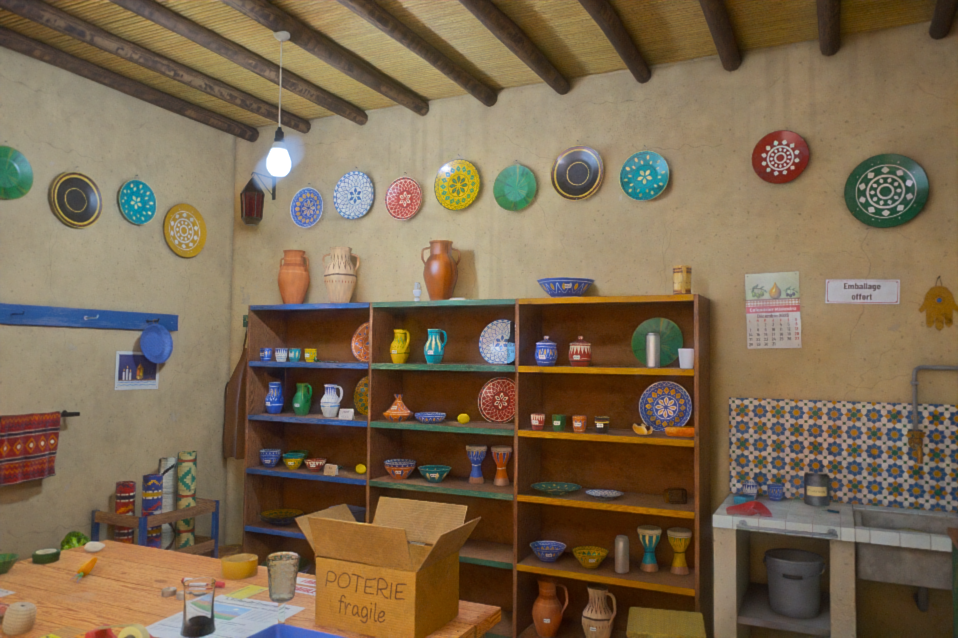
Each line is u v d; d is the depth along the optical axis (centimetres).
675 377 373.1
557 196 405.9
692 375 337.0
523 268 412.5
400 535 166.3
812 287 348.7
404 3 321.4
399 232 448.6
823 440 342.3
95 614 185.0
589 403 391.6
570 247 401.3
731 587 307.0
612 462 384.8
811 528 293.4
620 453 383.2
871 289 337.8
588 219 397.6
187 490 426.4
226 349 499.7
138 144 438.3
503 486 393.5
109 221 420.3
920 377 328.2
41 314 381.4
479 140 428.2
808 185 351.6
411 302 402.6
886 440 331.4
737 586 309.9
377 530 168.7
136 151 437.0
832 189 347.1
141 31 352.6
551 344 374.6
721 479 362.1
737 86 367.8
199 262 479.3
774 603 312.1
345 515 199.4
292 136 487.8
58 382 391.7
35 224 381.4
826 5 299.0
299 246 480.9
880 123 339.8
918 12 325.1
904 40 337.2
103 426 415.4
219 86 409.4
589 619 357.0
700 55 373.0
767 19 332.6
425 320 436.8
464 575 418.0
